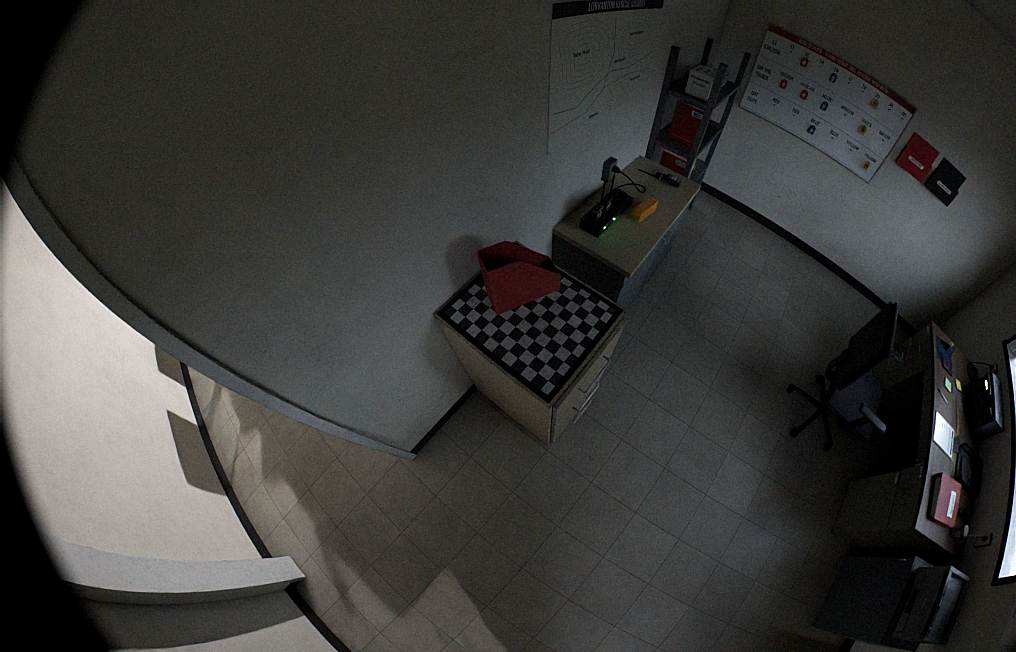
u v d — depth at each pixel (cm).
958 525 71.1
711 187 296.6
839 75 150.5
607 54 105.2
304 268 61.4
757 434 181.5
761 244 271.5
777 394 196.1
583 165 145.6
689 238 267.7
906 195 167.4
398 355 110.0
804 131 199.5
